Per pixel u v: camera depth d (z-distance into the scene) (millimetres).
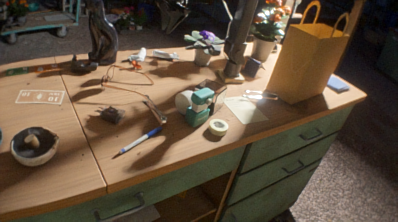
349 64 4522
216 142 718
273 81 1009
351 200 1855
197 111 730
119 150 629
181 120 771
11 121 631
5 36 3068
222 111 852
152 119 750
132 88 868
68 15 3386
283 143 987
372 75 4336
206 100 711
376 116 3075
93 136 652
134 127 708
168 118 768
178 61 1112
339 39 928
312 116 944
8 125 616
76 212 564
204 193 1107
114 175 566
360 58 5024
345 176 2070
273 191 1248
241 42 956
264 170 1033
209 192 1080
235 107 885
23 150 525
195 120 736
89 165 575
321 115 989
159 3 795
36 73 836
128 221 932
